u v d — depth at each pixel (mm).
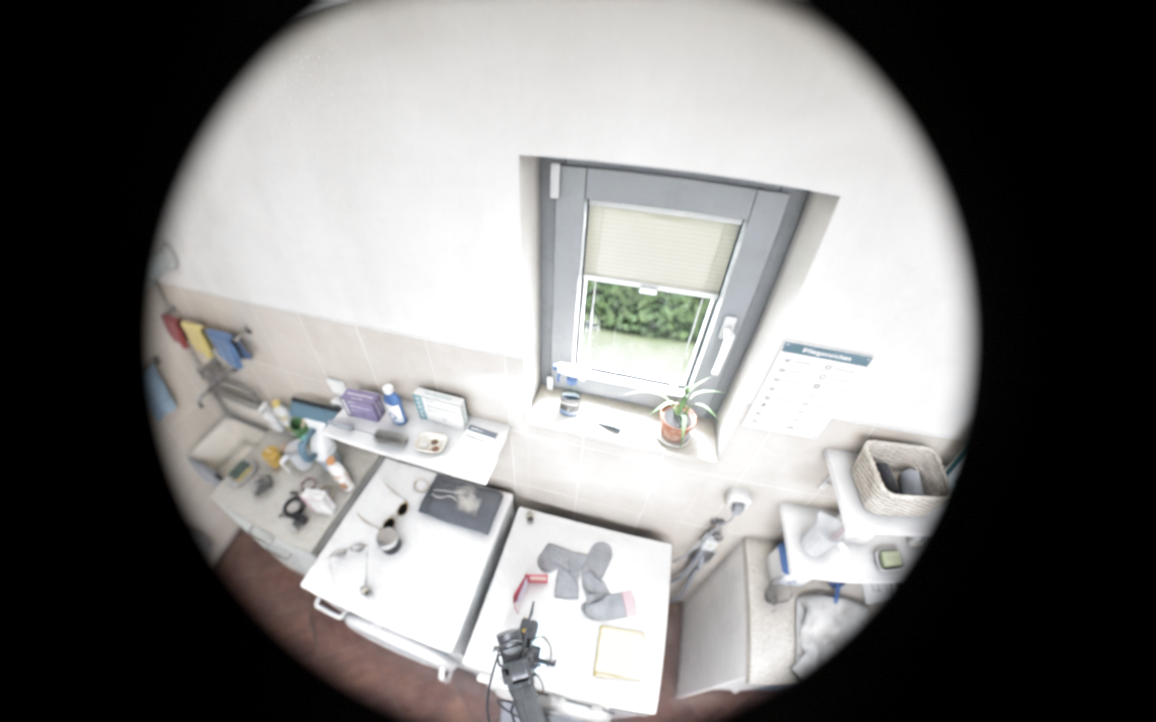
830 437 916
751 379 914
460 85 641
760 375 859
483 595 1274
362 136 745
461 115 675
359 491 1451
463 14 565
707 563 1496
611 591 1168
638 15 514
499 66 607
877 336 720
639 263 937
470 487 1445
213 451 1739
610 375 1202
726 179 759
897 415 820
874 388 795
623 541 1308
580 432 1127
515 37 573
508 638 807
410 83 657
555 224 903
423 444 1143
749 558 1225
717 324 954
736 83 537
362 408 1179
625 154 649
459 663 1313
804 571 943
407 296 994
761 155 591
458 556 1246
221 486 1343
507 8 547
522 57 590
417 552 1246
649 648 1028
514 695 678
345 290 1043
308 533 1245
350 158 783
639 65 558
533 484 1426
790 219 770
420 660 1370
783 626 1034
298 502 1335
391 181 796
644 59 551
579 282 1004
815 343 771
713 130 589
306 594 1741
